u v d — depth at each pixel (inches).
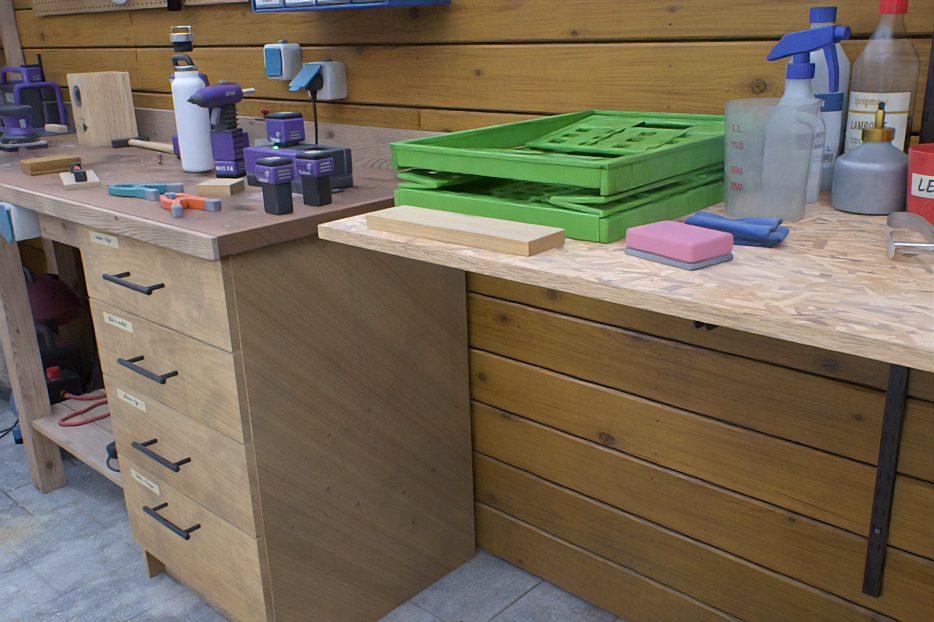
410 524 74.28
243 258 57.05
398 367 69.56
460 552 80.14
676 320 61.22
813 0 49.62
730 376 59.46
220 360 59.27
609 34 59.09
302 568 66.14
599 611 73.79
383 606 73.76
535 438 73.79
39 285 114.90
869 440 53.96
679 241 34.82
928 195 39.57
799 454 57.41
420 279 69.48
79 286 131.93
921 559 53.81
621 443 67.49
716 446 61.64
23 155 89.36
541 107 64.51
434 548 77.26
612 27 58.80
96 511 92.15
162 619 74.86
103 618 75.30
